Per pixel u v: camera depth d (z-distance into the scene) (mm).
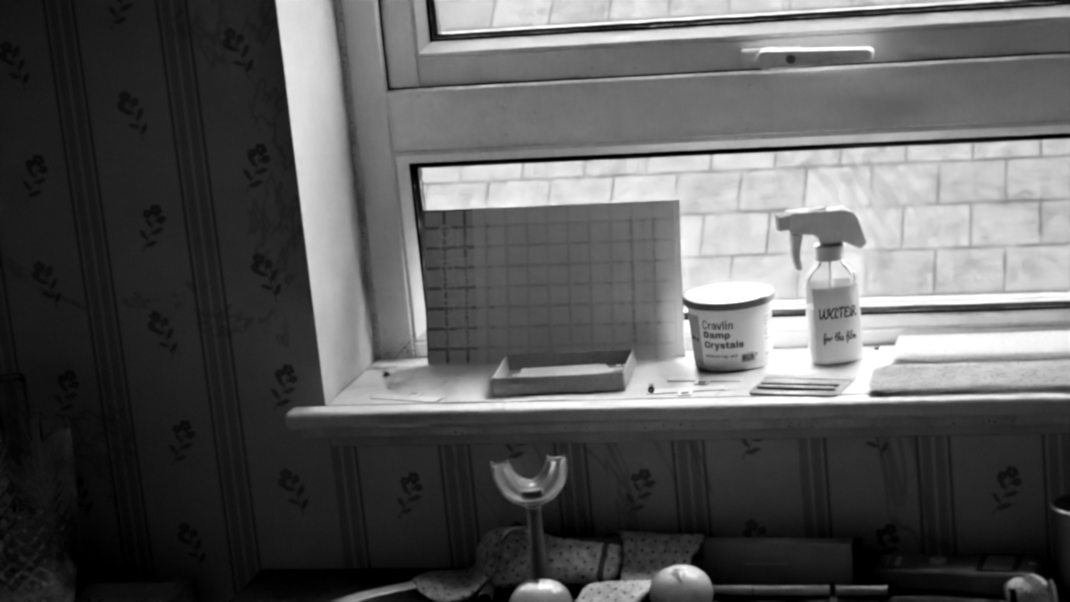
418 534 2862
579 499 2806
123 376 2894
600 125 2899
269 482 2887
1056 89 2771
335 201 2906
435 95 2934
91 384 2906
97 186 2839
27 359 2916
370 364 3011
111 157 2826
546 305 2955
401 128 2954
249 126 2779
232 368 2860
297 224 2797
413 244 2998
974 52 2799
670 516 2787
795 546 2686
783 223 2782
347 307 2935
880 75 2811
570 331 2948
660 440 2769
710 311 2816
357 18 2931
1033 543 2701
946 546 2724
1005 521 2702
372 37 2933
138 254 2850
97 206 2846
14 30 2813
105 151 2826
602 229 2935
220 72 2770
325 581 2847
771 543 2693
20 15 2806
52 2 2794
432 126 2945
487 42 2929
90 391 2909
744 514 2767
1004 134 2807
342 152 2937
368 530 2875
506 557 2758
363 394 2878
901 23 2811
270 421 2867
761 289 2862
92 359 2897
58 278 2880
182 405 2887
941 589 2634
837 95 2828
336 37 2930
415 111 2945
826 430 2723
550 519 2820
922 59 2814
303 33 2818
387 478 2852
